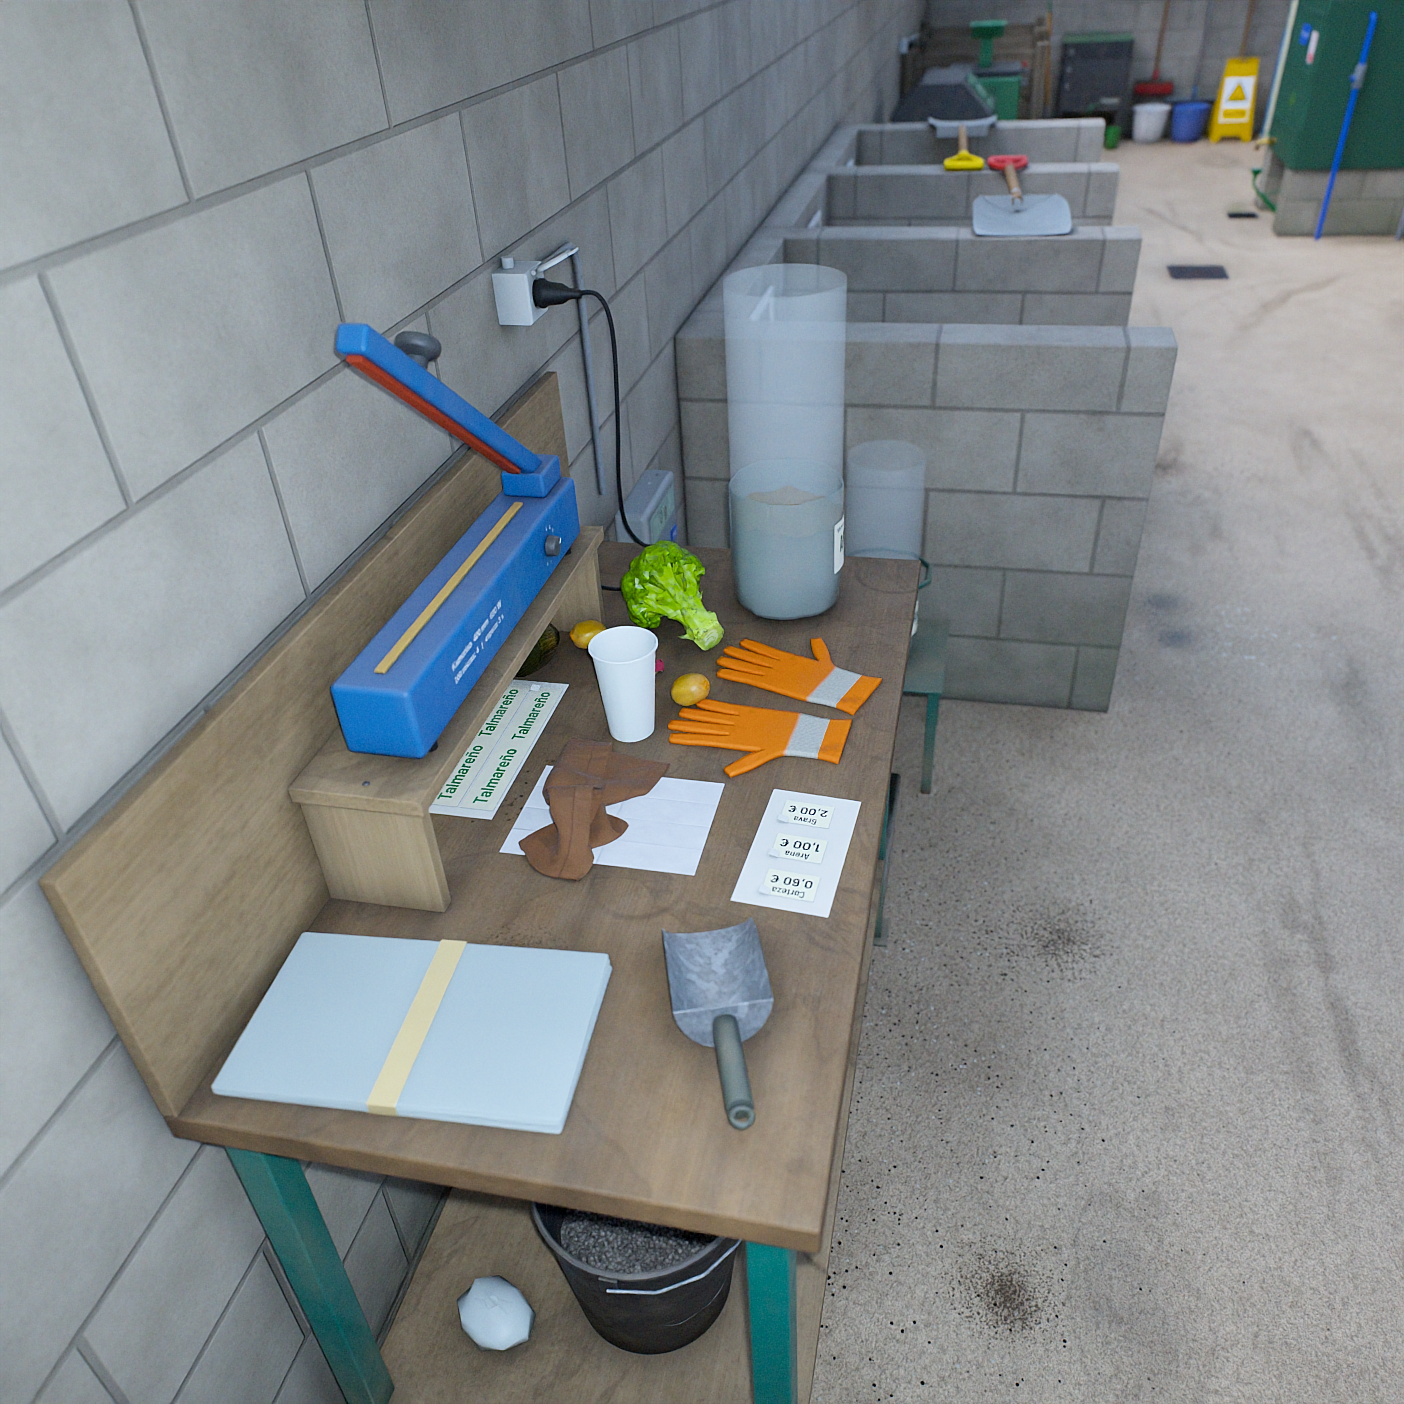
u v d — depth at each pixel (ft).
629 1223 4.980
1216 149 29.331
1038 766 9.127
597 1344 4.892
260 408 3.722
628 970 3.887
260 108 3.600
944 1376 5.414
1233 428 14.554
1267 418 14.766
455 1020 3.688
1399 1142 6.308
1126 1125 6.456
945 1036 7.007
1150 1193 6.118
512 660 4.503
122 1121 3.384
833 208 13.609
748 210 10.834
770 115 11.461
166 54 3.185
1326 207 21.344
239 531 3.669
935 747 9.391
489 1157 3.326
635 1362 4.826
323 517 4.137
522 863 4.352
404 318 4.590
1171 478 13.427
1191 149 29.507
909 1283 5.778
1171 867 8.125
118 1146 3.378
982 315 10.987
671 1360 4.825
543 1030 3.638
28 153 2.765
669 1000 3.772
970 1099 6.635
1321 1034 6.908
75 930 3.024
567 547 5.135
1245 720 9.505
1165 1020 7.037
